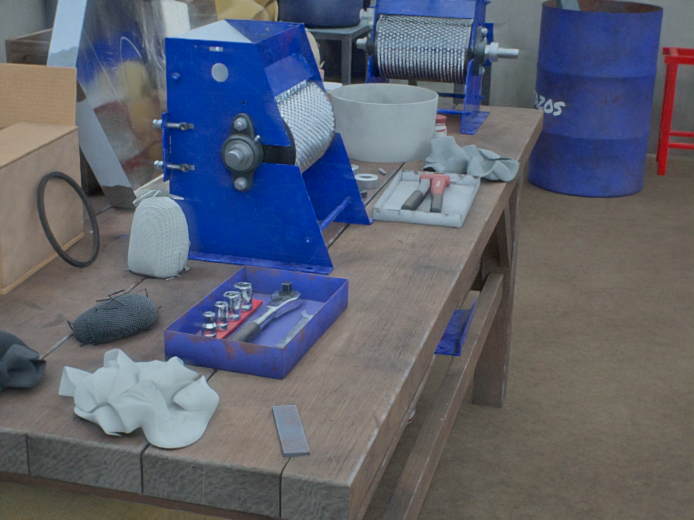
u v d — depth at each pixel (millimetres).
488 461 3005
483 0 2975
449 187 2375
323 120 1990
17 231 1753
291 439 1308
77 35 2012
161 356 1530
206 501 1281
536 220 5093
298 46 2022
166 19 2512
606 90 5302
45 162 1829
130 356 1528
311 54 2038
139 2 2396
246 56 1798
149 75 2403
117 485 1308
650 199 5470
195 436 1310
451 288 1813
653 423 3237
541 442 3112
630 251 4708
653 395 3412
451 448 3067
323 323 1610
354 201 2106
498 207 2334
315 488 1239
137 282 1801
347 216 2119
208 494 1277
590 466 2993
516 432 3164
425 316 1691
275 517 1265
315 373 1491
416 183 2399
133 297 1621
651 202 5421
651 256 4654
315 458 1277
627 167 5466
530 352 3693
